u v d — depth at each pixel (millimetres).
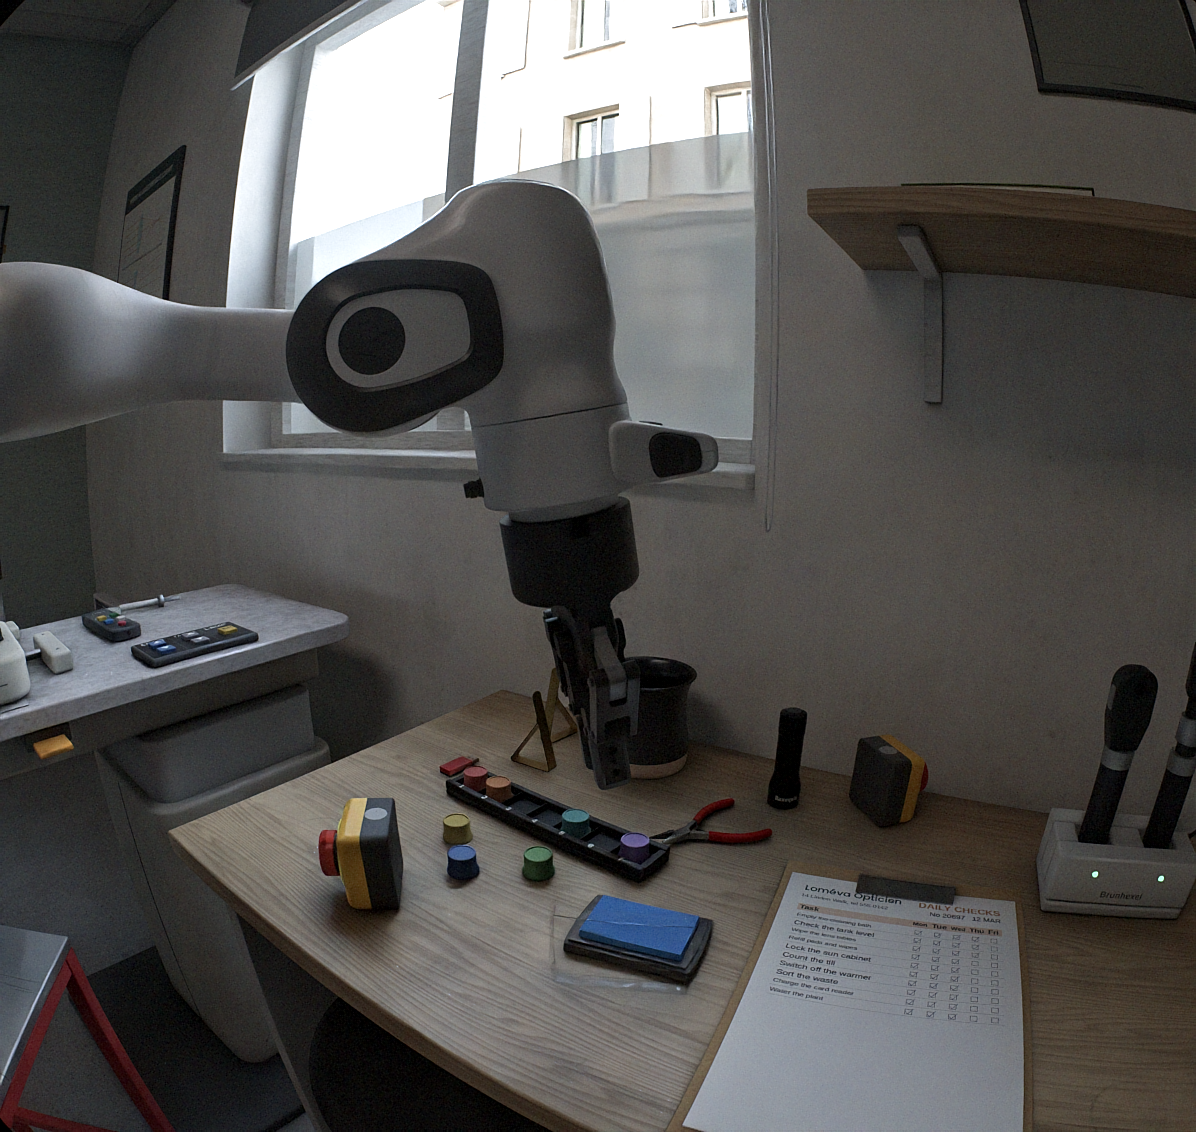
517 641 1029
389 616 1175
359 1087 497
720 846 644
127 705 839
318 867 573
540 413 353
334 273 316
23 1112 572
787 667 817
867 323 700
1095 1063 310
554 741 867
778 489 788
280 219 1410
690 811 710
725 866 610
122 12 1427
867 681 767
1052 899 484
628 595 917
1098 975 395
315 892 537
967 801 698
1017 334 615
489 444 369
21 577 1850
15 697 631
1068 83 506
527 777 776
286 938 473
